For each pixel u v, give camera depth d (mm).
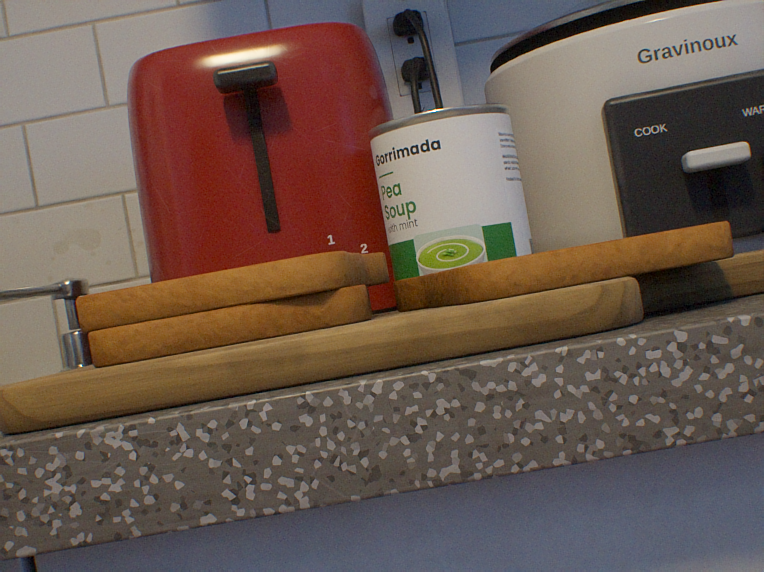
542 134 653
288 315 388
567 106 636
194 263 623
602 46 620
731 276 420
